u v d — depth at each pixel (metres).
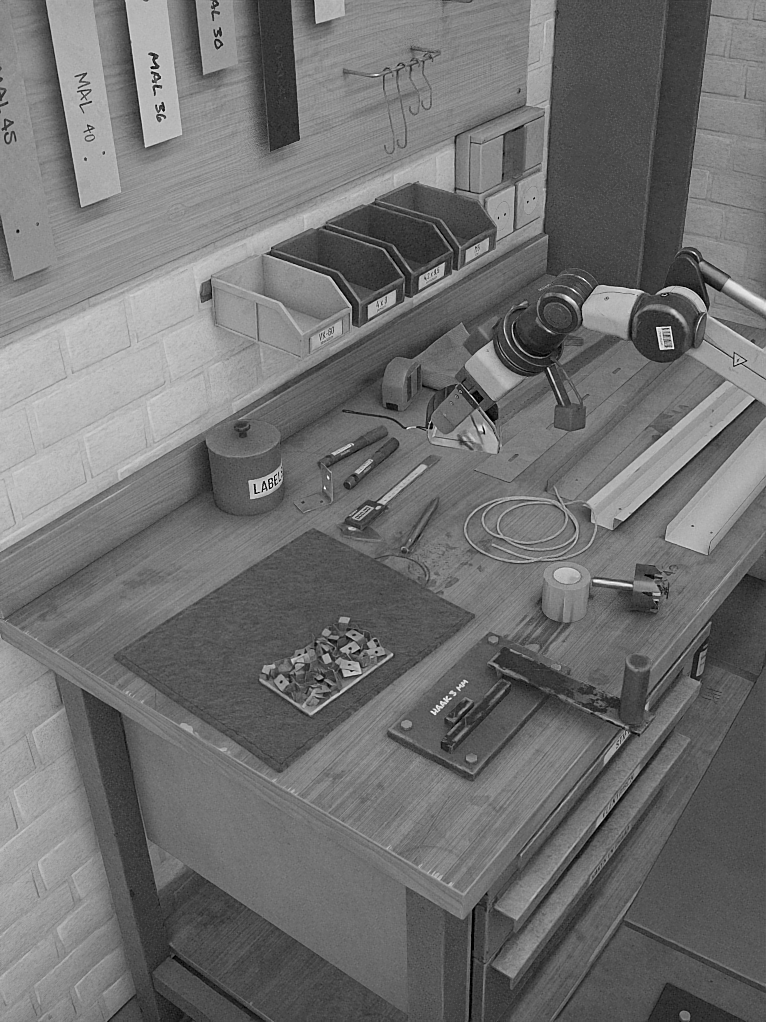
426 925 1.222
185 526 1.584
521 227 2.081
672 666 1.424
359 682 1.308
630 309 1.048
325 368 1.789
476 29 1.835
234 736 1.247
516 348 1.142
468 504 1.609
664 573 1.469
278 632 1.387
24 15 1.191
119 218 1.382
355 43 1.616
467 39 1.825
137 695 1.310
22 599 1.441
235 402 1.694
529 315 1.119
